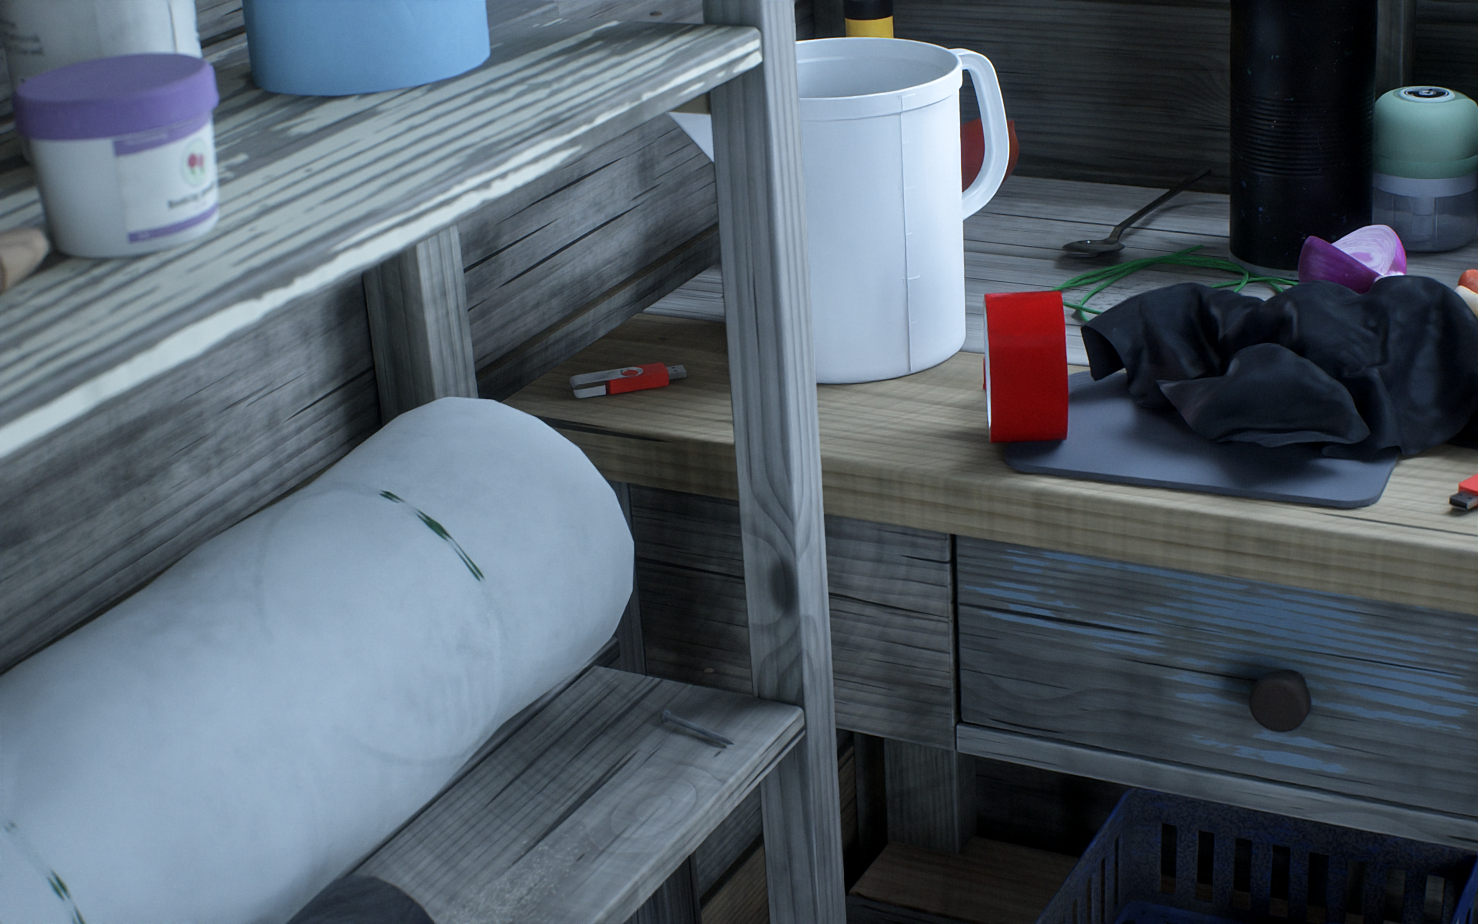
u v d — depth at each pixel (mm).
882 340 1451
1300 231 1570
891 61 1522
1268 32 1527
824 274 1433
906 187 1420
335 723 1067
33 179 983
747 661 1480
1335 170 1554
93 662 1012
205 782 995
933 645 1407
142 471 1260
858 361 1454
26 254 807
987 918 1988
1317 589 1239
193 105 858
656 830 1185
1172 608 1317
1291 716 1272
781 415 1231
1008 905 2004
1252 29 1536
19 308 820
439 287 1402
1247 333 1361
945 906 2010
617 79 1065
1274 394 1303
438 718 1124
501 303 1556
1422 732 1270
